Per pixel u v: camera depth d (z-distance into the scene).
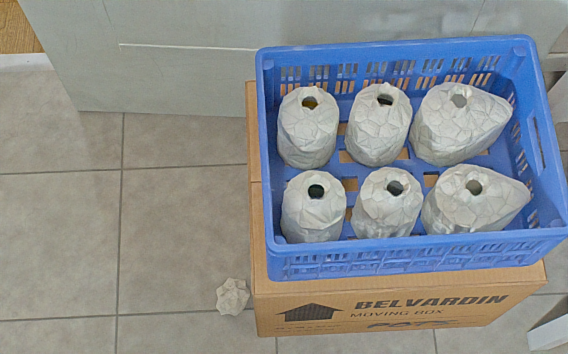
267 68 1.055
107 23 1.247
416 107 1.195
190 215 1.490
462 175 1.036
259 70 1.033
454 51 1.078
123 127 1.559
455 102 1.136
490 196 1.022
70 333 1.400
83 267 1.447
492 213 1.021
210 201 1.502
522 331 1.418
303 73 1.106
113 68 1.392
